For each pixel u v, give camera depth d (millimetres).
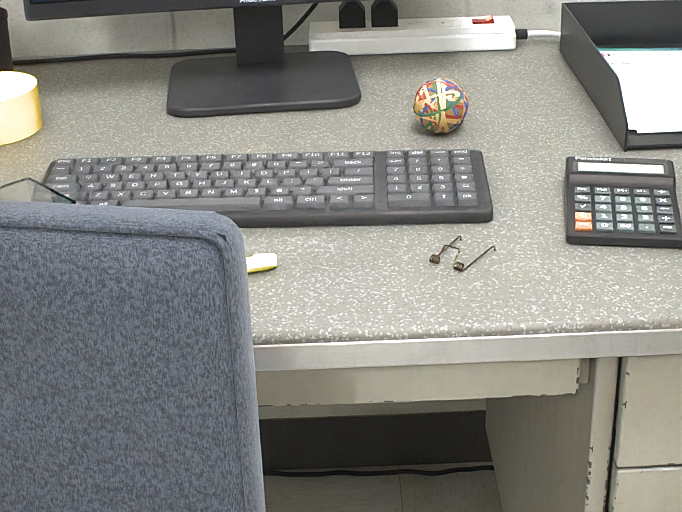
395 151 1239
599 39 1587
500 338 980
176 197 1179
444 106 1309
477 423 2002
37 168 1295
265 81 1483
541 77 1504
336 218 1141
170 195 1170
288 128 1374
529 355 987
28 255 764
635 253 1079
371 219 1141
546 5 1700
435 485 1984
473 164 1221
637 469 1083
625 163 1196
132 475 824
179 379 781
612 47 1582
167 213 754
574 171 1186
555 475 1275
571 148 1298
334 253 1097
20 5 1684
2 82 1418
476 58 1577
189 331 765
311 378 1048
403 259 1083
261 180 1192
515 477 1578
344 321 989
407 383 1052
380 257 1087
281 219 1143
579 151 1291
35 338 789
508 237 1115
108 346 777
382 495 1965
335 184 1181
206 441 802
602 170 1185
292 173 1202
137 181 1203
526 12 1704
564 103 1421
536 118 1380
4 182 1264
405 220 1141
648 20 1578
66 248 757
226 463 810
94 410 805
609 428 1083
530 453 1444
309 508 1941
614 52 1548
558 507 1262
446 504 1939
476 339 980
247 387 789
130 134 1374
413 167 1206
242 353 776
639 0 1699
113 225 750
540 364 1047
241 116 1413
